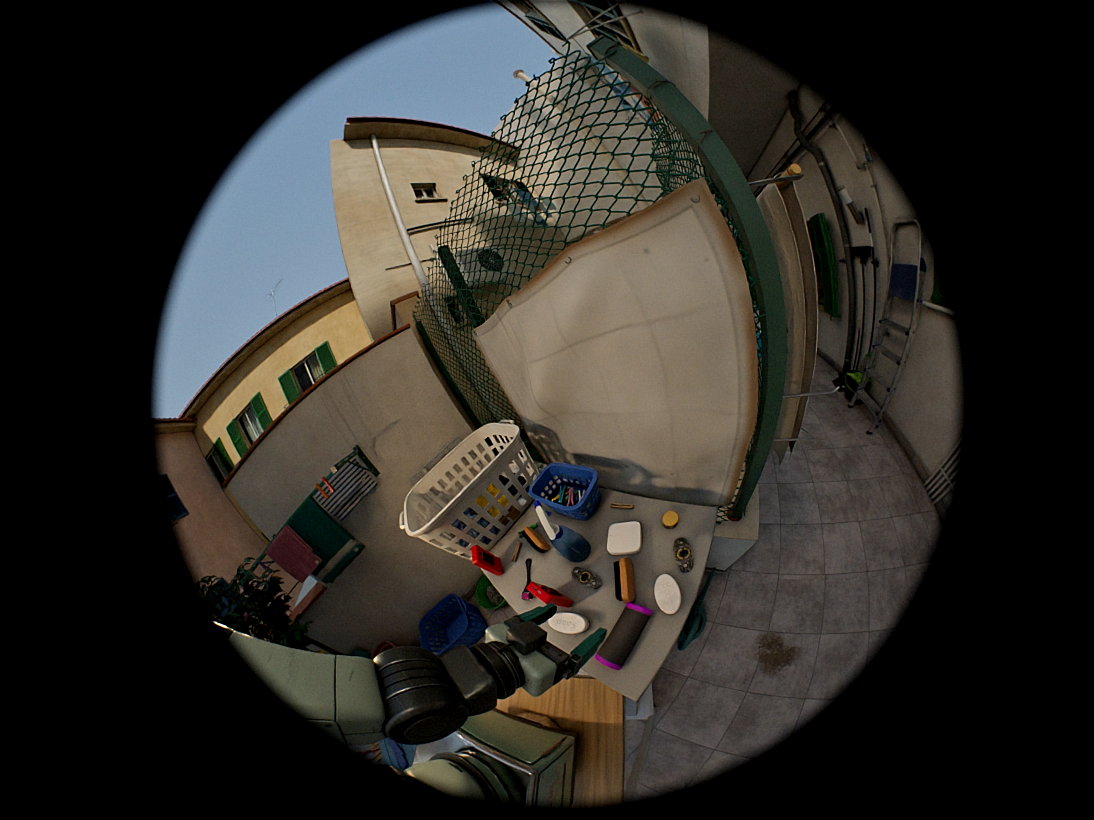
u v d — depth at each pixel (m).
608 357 0.392
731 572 0.489
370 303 1.228
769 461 0.834
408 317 1.052
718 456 0.337
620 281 0.275
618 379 0.405
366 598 0.386
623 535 0.383
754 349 0.192
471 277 1.807
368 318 1.241
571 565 0.379
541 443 0.826
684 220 0.150
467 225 1.980
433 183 1.339
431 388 1.056
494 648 0.074
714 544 0.431
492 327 0.588
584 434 0.618
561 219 3.465
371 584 0.469
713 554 0.471
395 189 0.932
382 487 0.751
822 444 0.504
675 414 0.362
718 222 0.120
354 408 0.675
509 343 0.590
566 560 0.398
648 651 0.120
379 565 0.574
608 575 0.318
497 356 0.661
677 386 0.328
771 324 0.159
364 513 0.621
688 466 0.399
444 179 1.432
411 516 0.461
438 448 1.065
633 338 0.329
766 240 0.093
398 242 1.297
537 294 0.388
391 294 1.400
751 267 0.147
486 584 1.037
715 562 0.499
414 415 0.965
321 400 0.509
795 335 0.182
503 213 2.451
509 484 0.577
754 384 0.215
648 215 0.163
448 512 0.412
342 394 0.617
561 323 0.378
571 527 0.495
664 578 0.236
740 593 0.353
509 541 0.522
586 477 0.561
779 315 0.141
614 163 1.663
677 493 0.486
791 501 0.506
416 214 1.344
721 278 0.170
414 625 0.526
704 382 0.286
